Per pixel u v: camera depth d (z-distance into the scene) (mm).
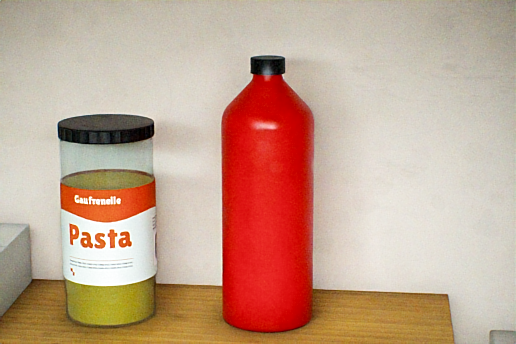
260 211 1199
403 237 1349
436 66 1303
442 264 1350
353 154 1335
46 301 1331
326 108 1328
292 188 1200
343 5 1301
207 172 1361
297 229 1213
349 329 1242
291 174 1196
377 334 1227
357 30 1305
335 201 1350
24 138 1379
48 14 1343
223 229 1239
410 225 1345
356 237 1356
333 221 1355
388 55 1307
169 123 1354
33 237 1404
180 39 1331
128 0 1329
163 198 1374
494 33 1288
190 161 1360
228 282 1239
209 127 1349
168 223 1380
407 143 1325
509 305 1351
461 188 1329
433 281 1356
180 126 1353
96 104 1359
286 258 1213
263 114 1183
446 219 1339
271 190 1194
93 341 1209
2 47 1358
